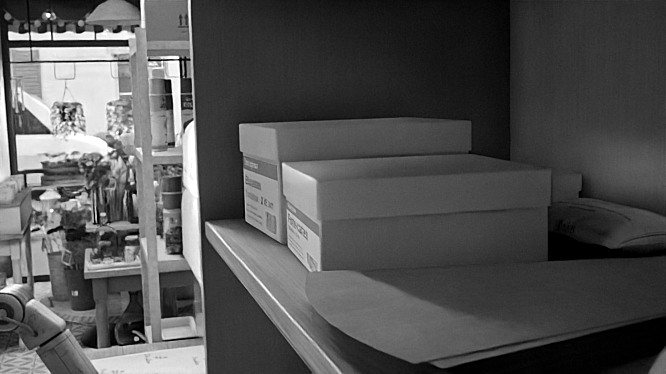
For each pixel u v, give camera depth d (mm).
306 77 944
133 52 2607
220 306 943
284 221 768
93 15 5244
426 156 767
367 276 539
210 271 935
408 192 600
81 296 5113
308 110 949
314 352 466
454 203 609
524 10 975
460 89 1001
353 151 781
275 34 928
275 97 936
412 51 978
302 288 599
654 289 485
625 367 415
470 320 431
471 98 1006
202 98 913
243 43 919
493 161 699
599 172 848
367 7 956
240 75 922
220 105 919
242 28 917
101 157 4697
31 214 6059
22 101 7088
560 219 732
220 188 929
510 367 384
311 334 485
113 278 4333
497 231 622
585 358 417
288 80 938
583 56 863
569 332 408
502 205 618
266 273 651
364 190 593
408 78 980
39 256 7229
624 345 423
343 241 596
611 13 813
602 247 671
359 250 600
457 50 994
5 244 5232
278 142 756
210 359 946
